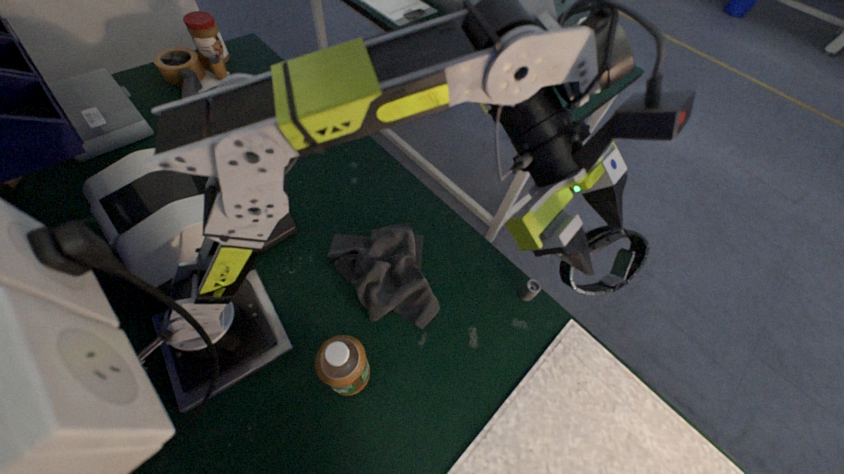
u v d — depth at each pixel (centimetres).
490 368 58.9
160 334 41.2
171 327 41.6
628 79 125.7
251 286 60.0
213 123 23.2
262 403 52.2
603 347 63.3
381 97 22.4
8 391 12.8
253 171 24.5
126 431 15.8
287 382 54.2
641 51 296.1
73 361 15.6
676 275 171.2
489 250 72.1
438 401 55.2
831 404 144.2
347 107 22.1
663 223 189.4
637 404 58.1
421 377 56.9
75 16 93.4
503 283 68.2
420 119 213.6
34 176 69.2
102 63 103.9
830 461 131.8
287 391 53.5
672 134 22.8
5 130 46.5
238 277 36.6
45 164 52.1
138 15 102.3
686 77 280.5
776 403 141.7
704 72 288.6
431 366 58.0
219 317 48.4
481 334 62.0
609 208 35.8
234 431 49.9
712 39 325.7
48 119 48.8
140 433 16.7
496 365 59.3
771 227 197.4
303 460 49.0
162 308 58.1
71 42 96.3
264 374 54.4
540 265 165.2
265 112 23.0
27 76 53.3
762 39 339.0
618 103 248.5
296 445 49.8
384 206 75.2
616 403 57.8
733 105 265.3
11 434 12.1
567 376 59.3
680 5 362.3
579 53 24.0
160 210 49.7
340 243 68.8
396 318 61.8
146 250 47.0
